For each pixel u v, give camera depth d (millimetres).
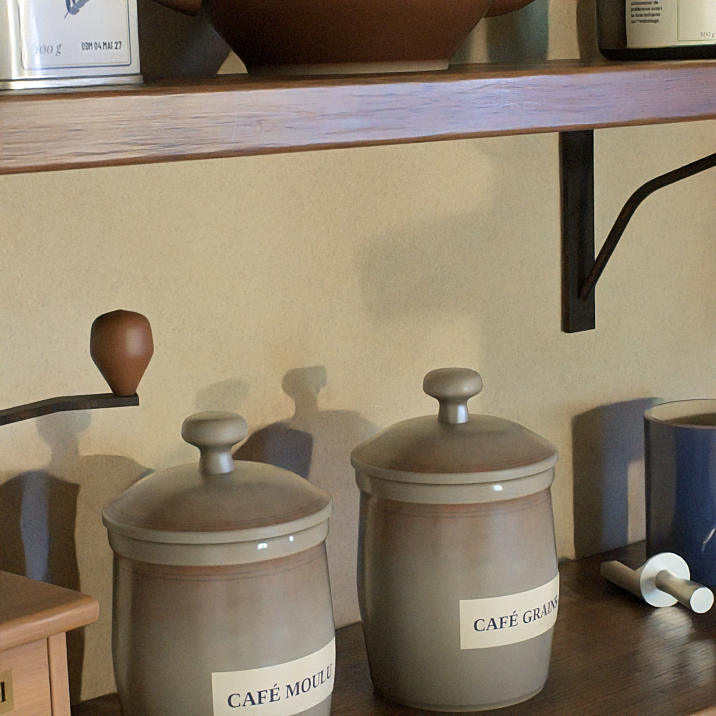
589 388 1102
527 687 869
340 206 963
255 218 929
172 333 904
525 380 1067
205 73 900
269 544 755
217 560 750
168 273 899
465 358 1034
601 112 763
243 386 936
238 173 919
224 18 788
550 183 1062
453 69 805
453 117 711
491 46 1020
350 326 977
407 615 853
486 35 1017
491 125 724
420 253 1003
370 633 877
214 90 638
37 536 868
